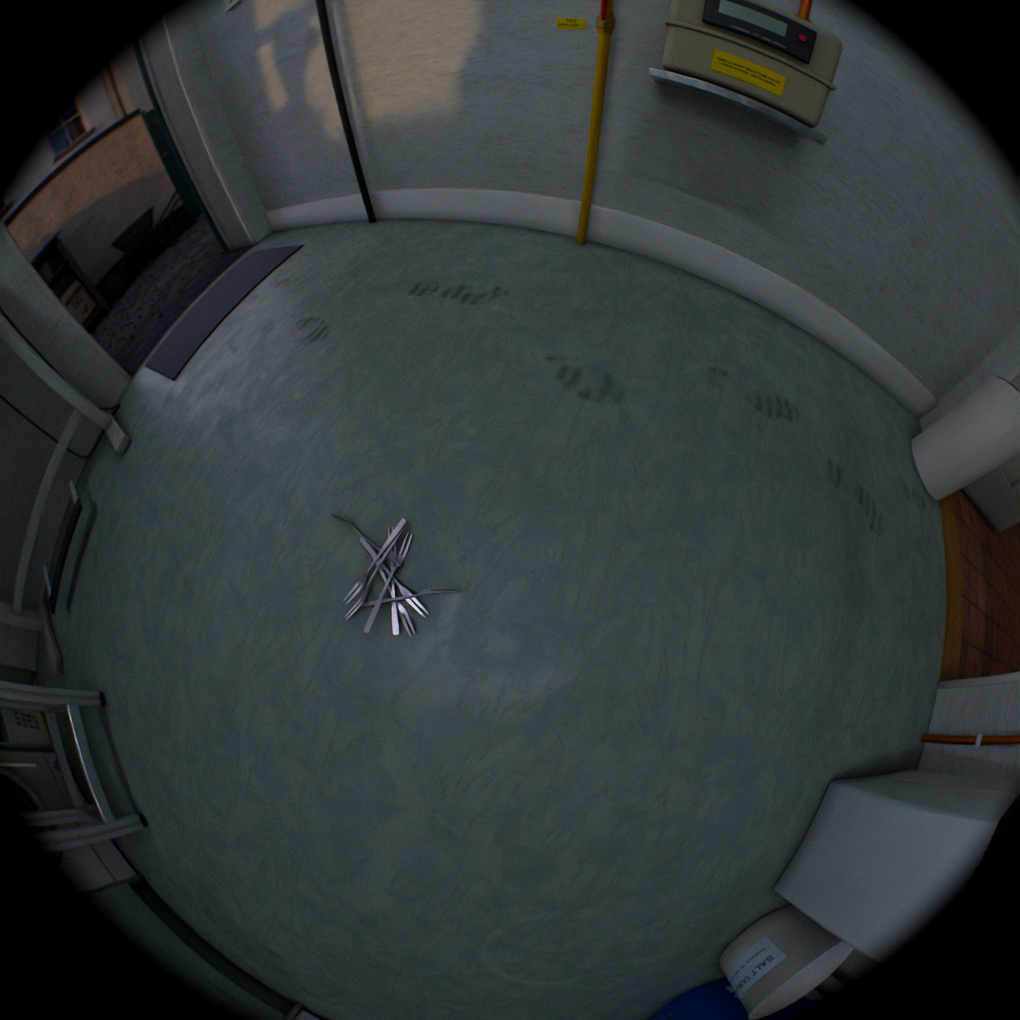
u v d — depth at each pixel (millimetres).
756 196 476
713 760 345
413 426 556
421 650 422
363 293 721
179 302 888
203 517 491
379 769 350
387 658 416
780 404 588
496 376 596
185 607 420
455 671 412
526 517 495
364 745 363
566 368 604
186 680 365
